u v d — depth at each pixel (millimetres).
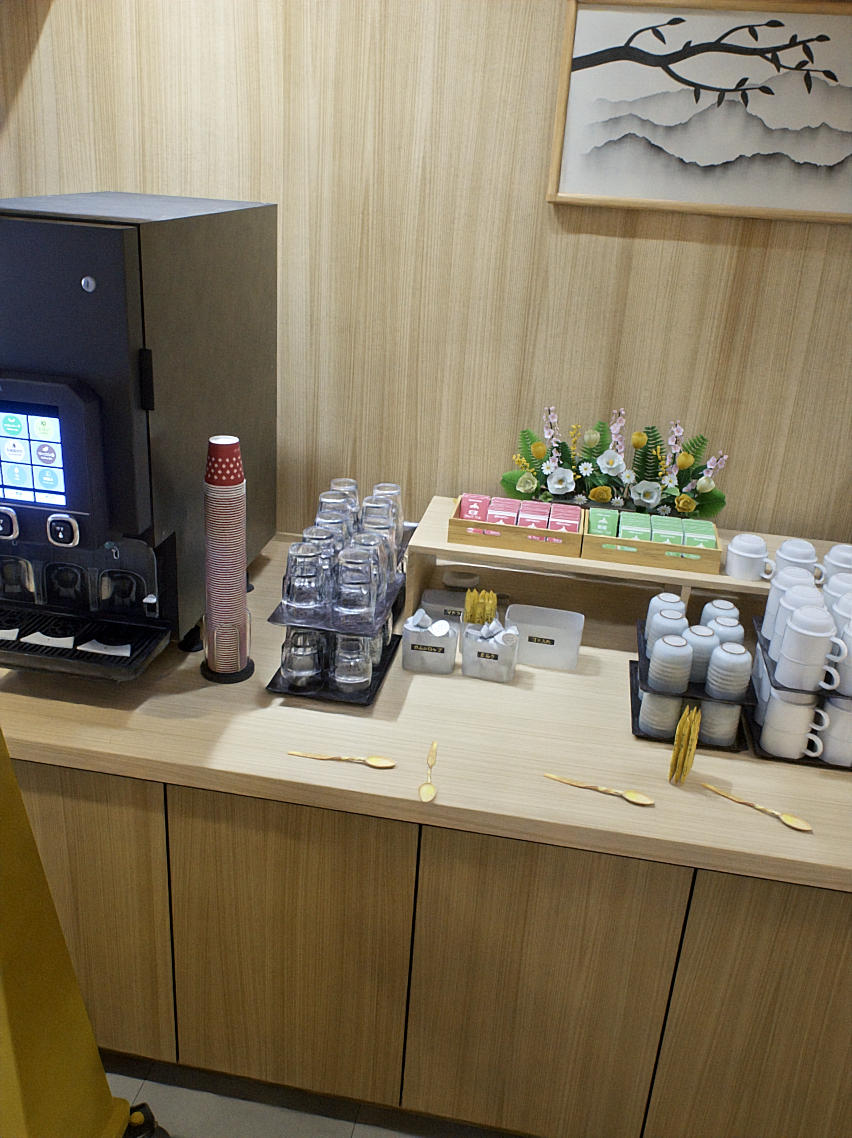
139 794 1779
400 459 2529
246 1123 2016
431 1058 1894
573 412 2409
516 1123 1918
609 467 2282
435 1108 1941
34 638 1838
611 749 1822
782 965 1676
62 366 1609
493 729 1860
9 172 2431
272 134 2292
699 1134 1848
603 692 2013
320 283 2400
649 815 1645
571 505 2325
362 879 1763
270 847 1772
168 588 1903
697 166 2151
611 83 2121
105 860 1851
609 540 2131
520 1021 1821
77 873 1875
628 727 1895
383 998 1859
